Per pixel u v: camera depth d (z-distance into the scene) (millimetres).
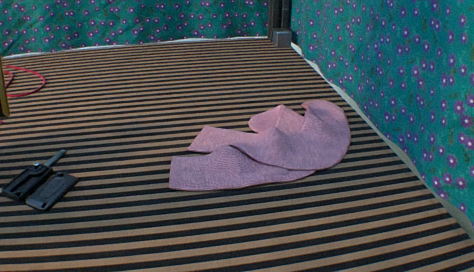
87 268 400
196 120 672
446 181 495
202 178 529
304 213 483
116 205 487
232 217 476
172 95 751
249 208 490
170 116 682
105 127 647
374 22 639
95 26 964
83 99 733
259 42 1022
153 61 898
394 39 584
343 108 720
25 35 935
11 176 527
